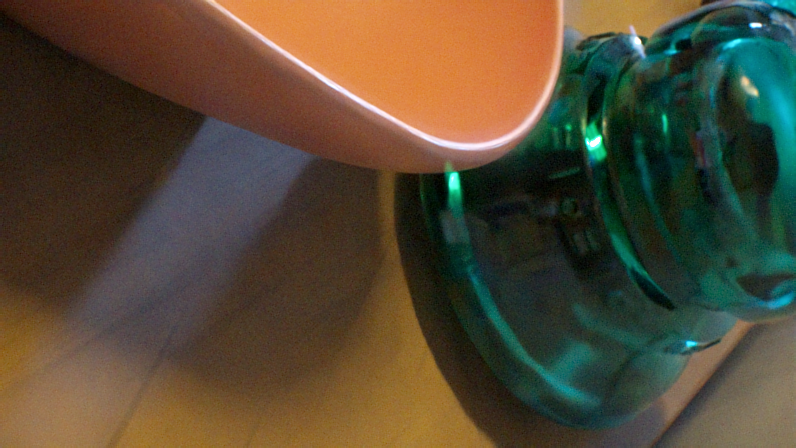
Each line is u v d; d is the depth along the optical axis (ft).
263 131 0.757
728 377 1.334
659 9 1.307
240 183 0.872
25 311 0.739
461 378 0.977
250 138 0.888
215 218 0.850
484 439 0.978
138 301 0.793
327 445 0.870
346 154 0.751
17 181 0.755
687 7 1.347
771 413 1.214
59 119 0.785
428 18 0.876
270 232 0.880
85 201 0.784
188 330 0.814
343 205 0.934
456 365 0.976
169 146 0.838
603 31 1.226
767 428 1.188
